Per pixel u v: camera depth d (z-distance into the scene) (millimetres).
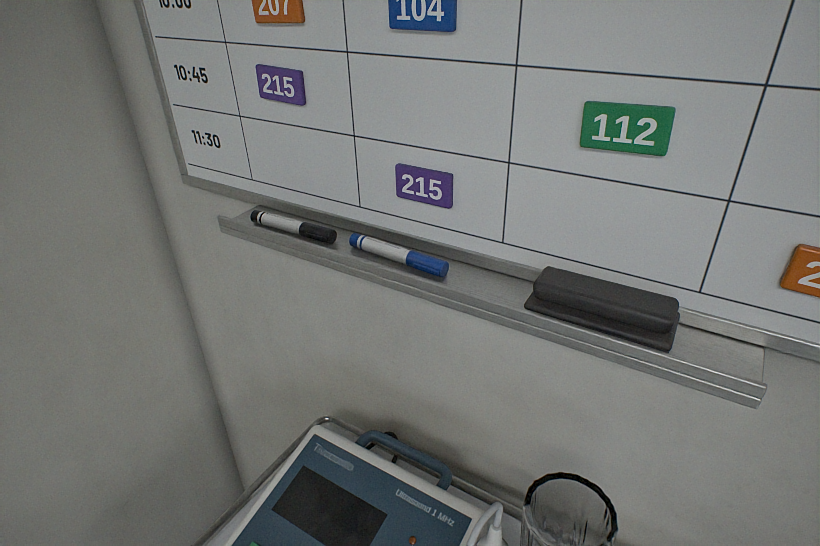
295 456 647
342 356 806
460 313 631
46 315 786
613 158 434
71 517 910
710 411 512
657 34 377
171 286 963
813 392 450
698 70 374
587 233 477
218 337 1000
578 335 447
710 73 371
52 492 867
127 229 860
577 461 639
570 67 420
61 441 858
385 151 558
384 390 788
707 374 400
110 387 909
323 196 642
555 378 598
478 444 727
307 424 968
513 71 446
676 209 426
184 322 1010
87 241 809
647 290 471
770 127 367
